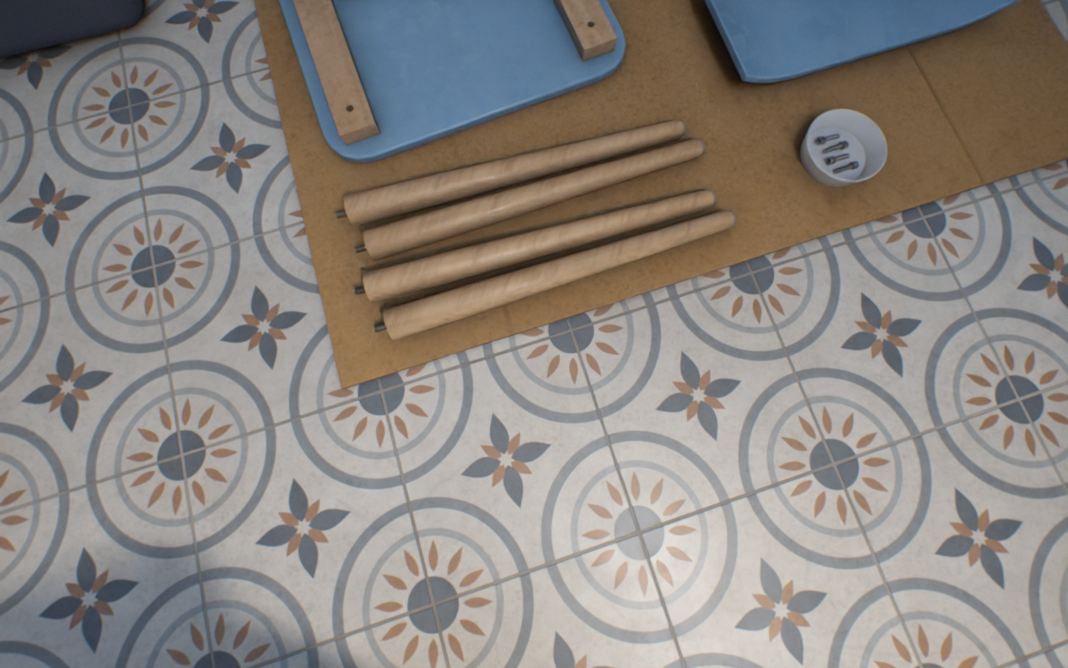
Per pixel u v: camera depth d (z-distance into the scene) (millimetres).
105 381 553
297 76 631
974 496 521
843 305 568
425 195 561
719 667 487
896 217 591
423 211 589
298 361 557
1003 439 534
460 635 495
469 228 562
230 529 518
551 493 524
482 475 529
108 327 567
